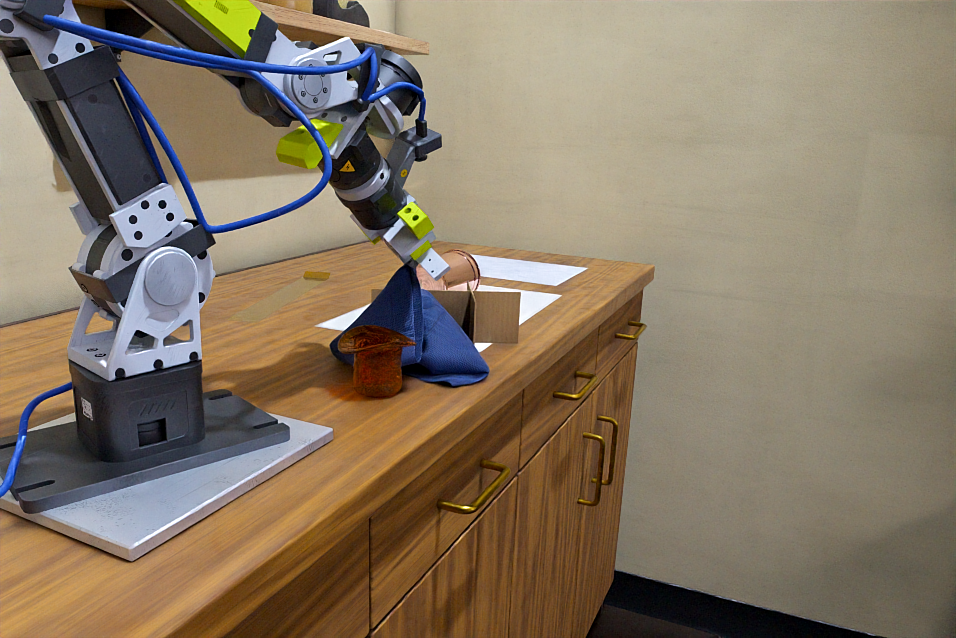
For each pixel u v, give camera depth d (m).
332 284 1.292
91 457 0.558
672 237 1.641
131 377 0.547
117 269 0.529
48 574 0.447
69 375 0.793
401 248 0.748
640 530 1.825
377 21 1.732
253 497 0.556
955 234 1.411
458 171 1.818
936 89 1.372
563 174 1.711
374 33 1.461
